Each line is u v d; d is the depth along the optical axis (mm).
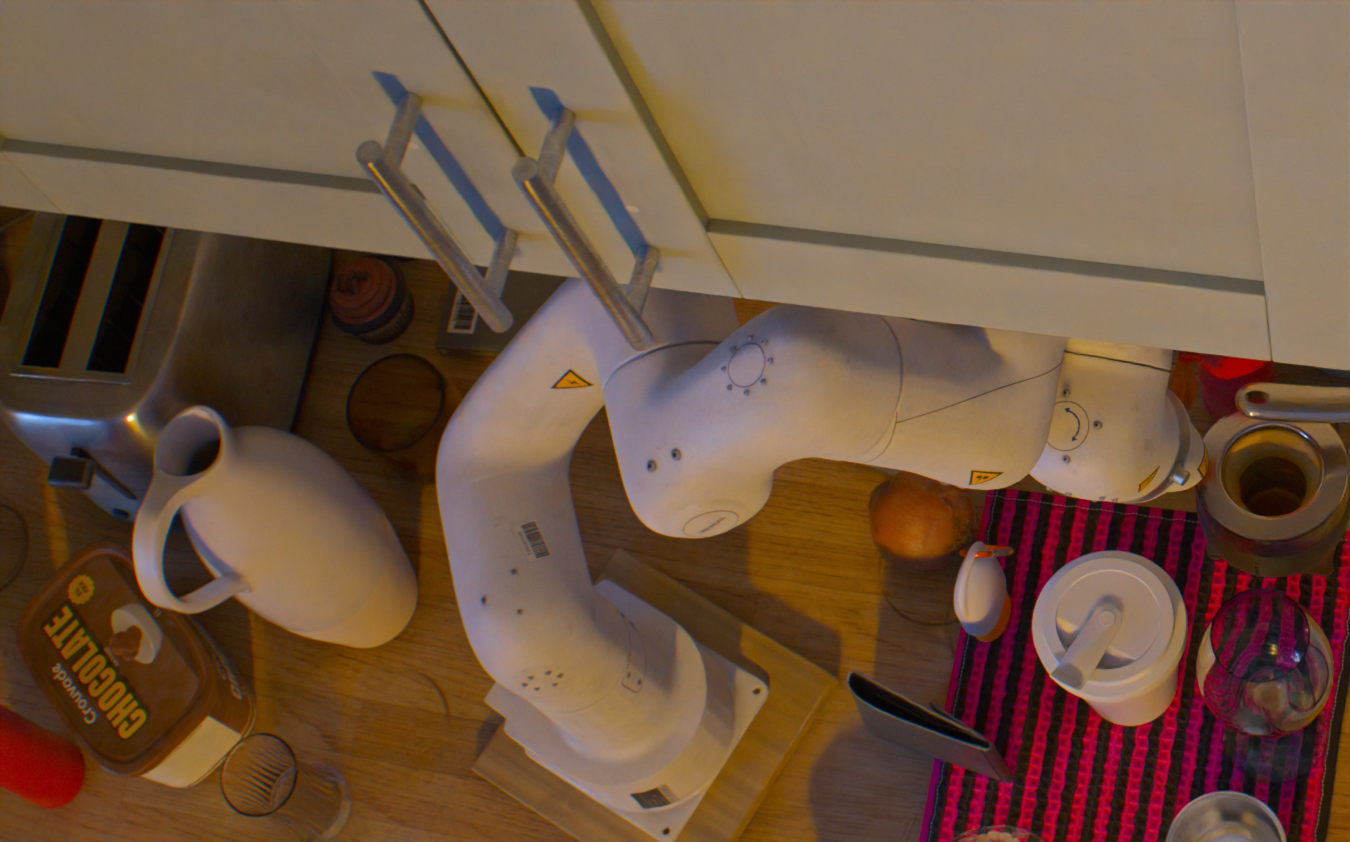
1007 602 1517
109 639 1430
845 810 1473
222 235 1473
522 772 1469
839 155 935
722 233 1005
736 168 959
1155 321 1026
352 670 1516
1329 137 850
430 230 942
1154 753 1484
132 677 1418
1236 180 908
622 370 1141
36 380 1408
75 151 1033
